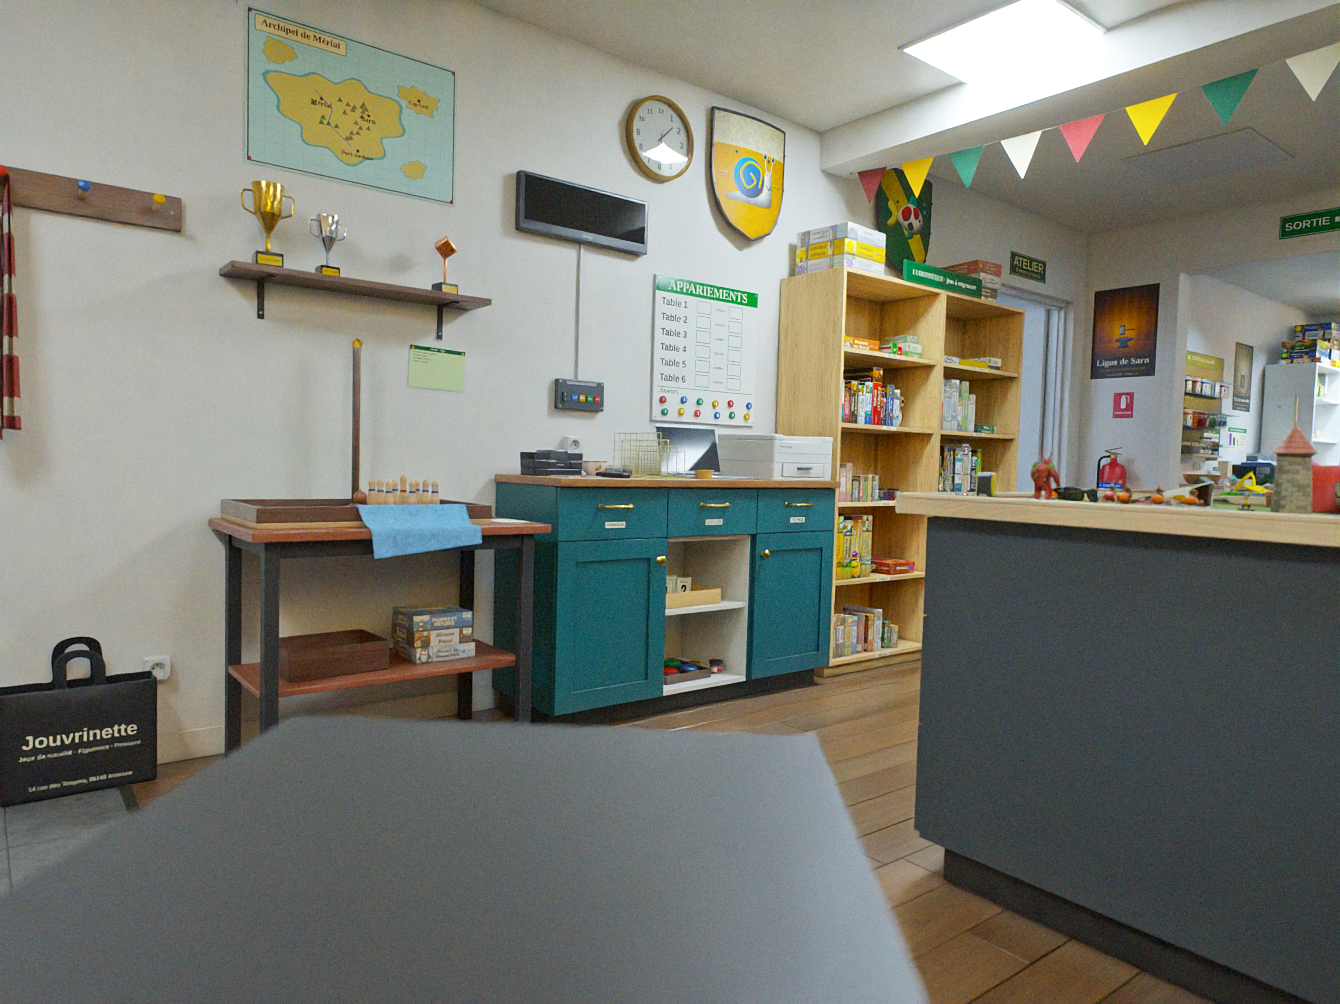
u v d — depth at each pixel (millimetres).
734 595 3629
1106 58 3229
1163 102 3185
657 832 538
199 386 2693
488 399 3294
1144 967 1715
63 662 2451
